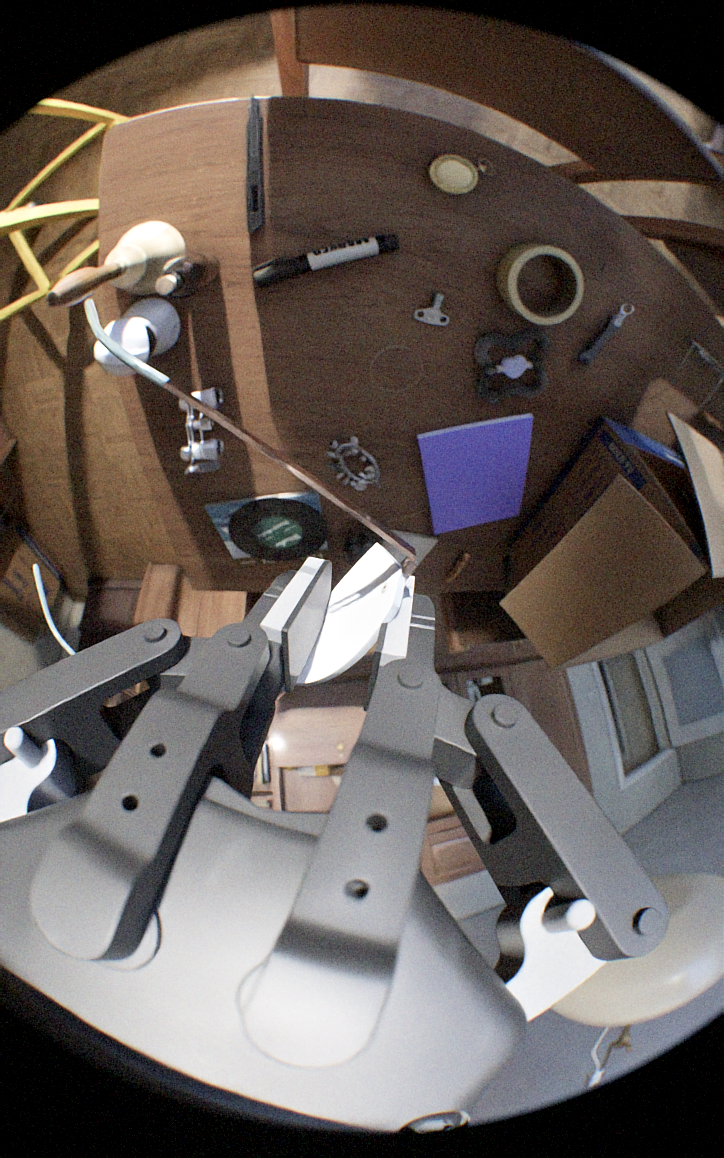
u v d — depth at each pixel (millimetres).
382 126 93
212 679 53
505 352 319
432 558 701
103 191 83
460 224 188
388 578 84
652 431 413
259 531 547
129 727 58
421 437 420
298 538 577
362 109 74
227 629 66
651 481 318
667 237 143
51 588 1557
